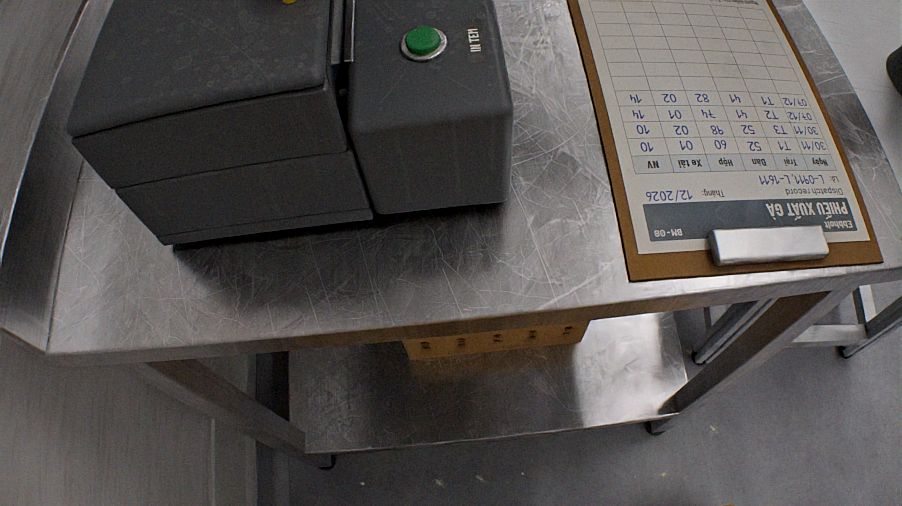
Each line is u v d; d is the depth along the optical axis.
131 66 0.323
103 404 0.626
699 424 1.210
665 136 0.468
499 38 0.377
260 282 0.439
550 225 0.445
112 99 0.313
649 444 1.202
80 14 0.481
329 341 0.438
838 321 1.275
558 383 1.044
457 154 0.383
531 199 0.454
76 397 0.572
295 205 0.418
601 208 0.449
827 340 1.121
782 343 0.662
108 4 0.531
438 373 1.063
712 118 0.474
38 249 0.425
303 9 0.328
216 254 0.451
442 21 0.380
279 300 0.433
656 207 0.443
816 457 1.156
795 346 1.148
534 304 0.421
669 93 0.486
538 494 1.177
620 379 1.040
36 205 0.424
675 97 0.484
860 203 0.437
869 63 0.684
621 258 0.432
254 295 0.435
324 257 0.445
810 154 0.457
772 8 0.533
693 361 1.263
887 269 0.417
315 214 0.434
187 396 0.633
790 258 0.413
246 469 1.058
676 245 0.429
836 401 1.201
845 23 0.718
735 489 1.148
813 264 0.418
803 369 1.238
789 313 0.601
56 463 0.512
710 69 0.497
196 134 0.335
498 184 0.419
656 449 1.197
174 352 0.436
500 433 1.015
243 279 0.441
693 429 1.207
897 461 1.126
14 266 0.390
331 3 0.391
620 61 0.502
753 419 1.204
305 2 0.331
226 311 0.432
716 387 0.842
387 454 1.226
